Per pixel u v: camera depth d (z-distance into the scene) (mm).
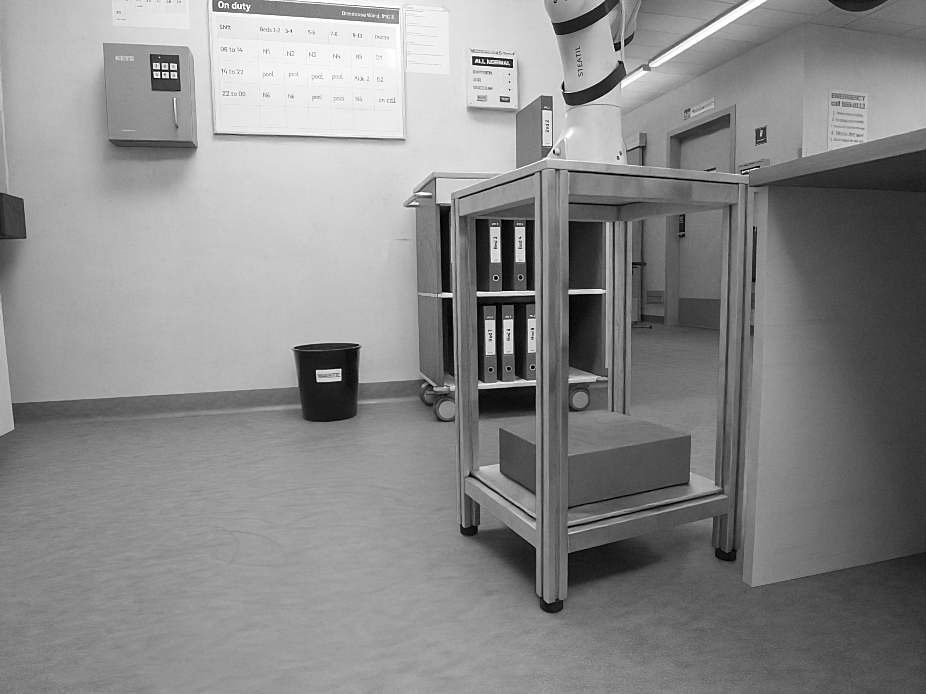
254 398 2653
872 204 1052
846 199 1037
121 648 921
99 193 2415
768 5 4363
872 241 1061
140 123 2322
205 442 2150
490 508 1193
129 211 2451
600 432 1229
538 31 2797
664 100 6603
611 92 1120
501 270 2389
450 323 2595
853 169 844
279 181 2585
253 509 1504
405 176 2717
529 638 941
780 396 1044
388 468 1821
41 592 1092
